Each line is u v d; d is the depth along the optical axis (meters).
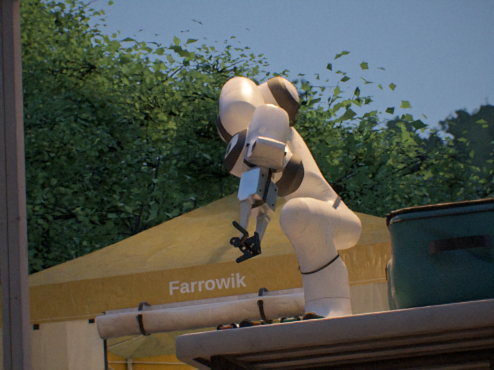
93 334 8.579
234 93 3.390
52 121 22.096
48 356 8.614
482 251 2.816
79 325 8.611
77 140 21.392
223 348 2.788
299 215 3.389
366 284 8.238
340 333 2.739
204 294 8.454
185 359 2.841
